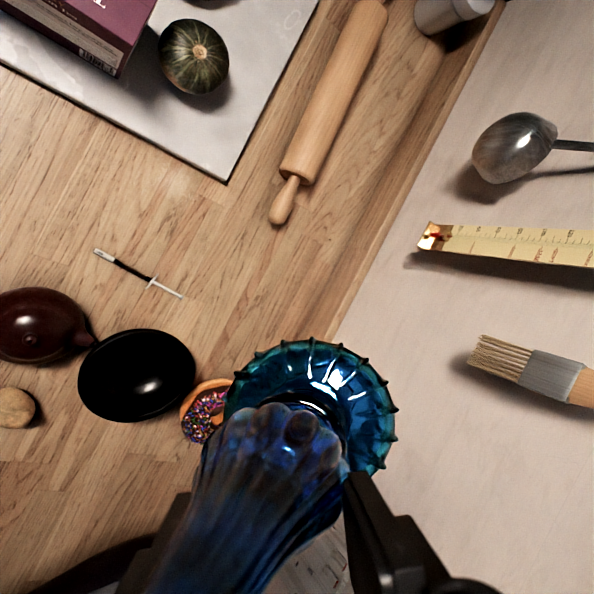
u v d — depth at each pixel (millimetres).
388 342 509
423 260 522
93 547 538
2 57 361
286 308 604
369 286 581
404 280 533
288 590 454
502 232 385
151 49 419
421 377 450
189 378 483
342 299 584
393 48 591
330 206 601
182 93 444
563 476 314
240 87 474
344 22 541
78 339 425
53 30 351
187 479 588
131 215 463
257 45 473
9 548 483
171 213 486
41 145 405
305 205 578
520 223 436
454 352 432
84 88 398
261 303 580
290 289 600
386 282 557
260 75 483
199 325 539
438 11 561
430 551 77
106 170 440
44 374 457
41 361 414
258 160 526
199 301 531
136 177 457
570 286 369
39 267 429
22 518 483
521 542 317
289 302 605
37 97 395
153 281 489
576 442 317
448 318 456
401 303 520
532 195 439
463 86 600
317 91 513
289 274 593
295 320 618
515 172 402
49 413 470
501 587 314
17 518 480
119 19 313
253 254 555
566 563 291
